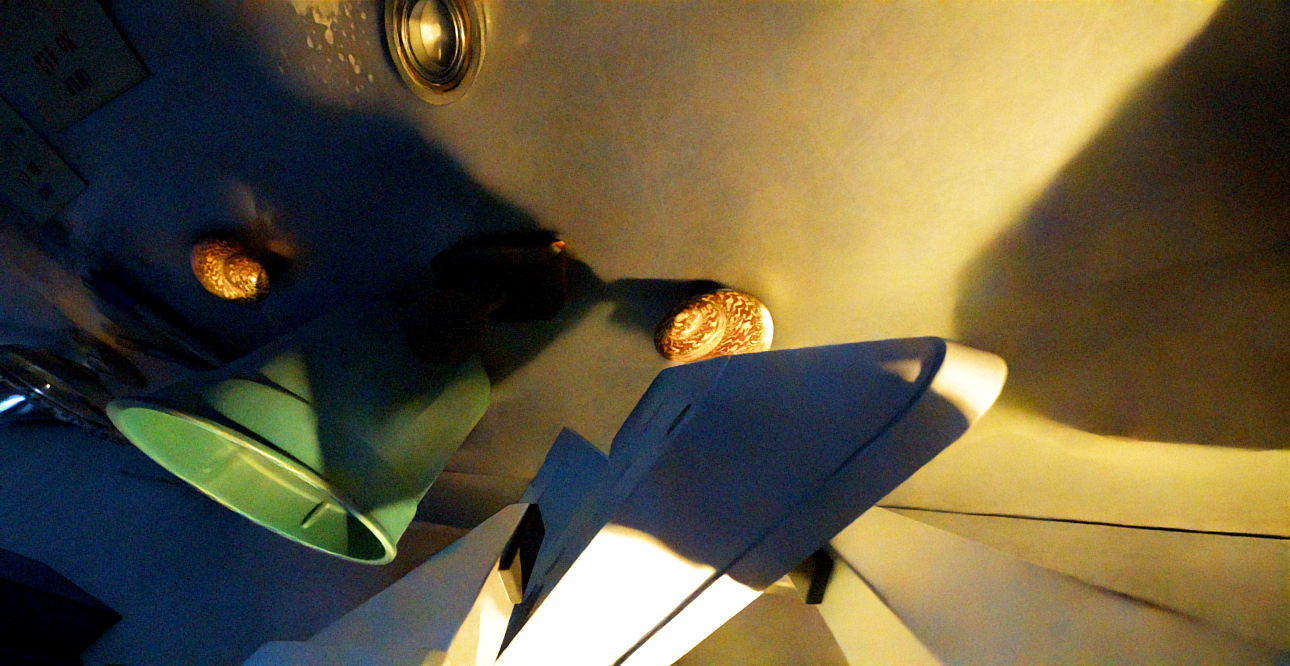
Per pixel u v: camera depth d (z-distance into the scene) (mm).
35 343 547
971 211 128
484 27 133
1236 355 133
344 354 208
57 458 1082
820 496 51
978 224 130
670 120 136
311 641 62
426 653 51
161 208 255
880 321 162
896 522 60
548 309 193
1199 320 130
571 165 157
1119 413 159
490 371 269
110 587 518
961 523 221
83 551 621
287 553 440
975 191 124
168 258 293
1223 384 140
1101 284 131
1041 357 153
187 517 581
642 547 64
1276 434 147
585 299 201
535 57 135
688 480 57
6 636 393
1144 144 107
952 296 147
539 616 77
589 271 189
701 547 60
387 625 62
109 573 545
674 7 116
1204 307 127
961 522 221
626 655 75
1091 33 97
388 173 185
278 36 156
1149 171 110
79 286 375
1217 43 92
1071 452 177
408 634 59
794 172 135
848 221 141
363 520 196
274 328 317
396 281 235
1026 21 98
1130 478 178
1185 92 98
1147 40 95
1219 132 101
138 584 500
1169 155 107
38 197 288
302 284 265
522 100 146
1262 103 96
